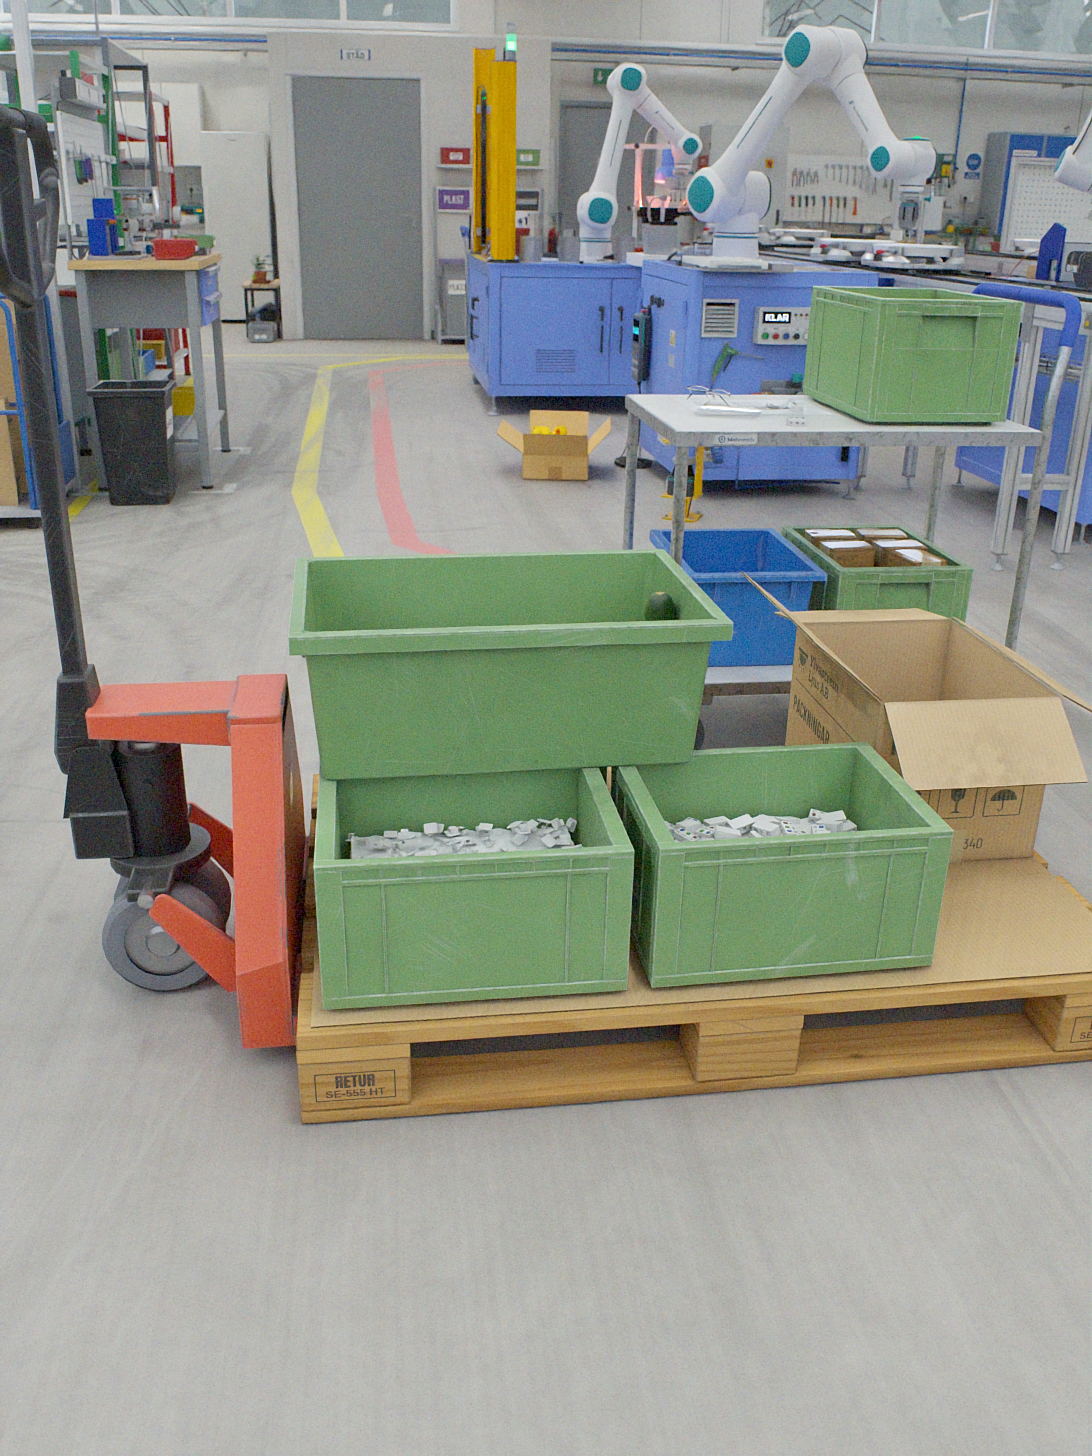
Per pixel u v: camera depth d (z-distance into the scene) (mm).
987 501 5286
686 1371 1304
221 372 5830
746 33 12371
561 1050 1769
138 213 5254
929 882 1682
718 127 12237
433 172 10485
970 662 2234
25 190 1506
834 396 2688
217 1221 1486
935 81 12788
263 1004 1713
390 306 10861
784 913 1668
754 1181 1566
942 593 2692
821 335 2745
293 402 7476
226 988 1829
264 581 3974
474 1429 1237
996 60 12748
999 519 4198
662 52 12281
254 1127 1640
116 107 11573
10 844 2340
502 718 1755
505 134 6625
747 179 5325
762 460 5154
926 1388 1287
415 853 1778
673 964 1669
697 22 12271
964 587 2691
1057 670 3342
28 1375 1279
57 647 3365
